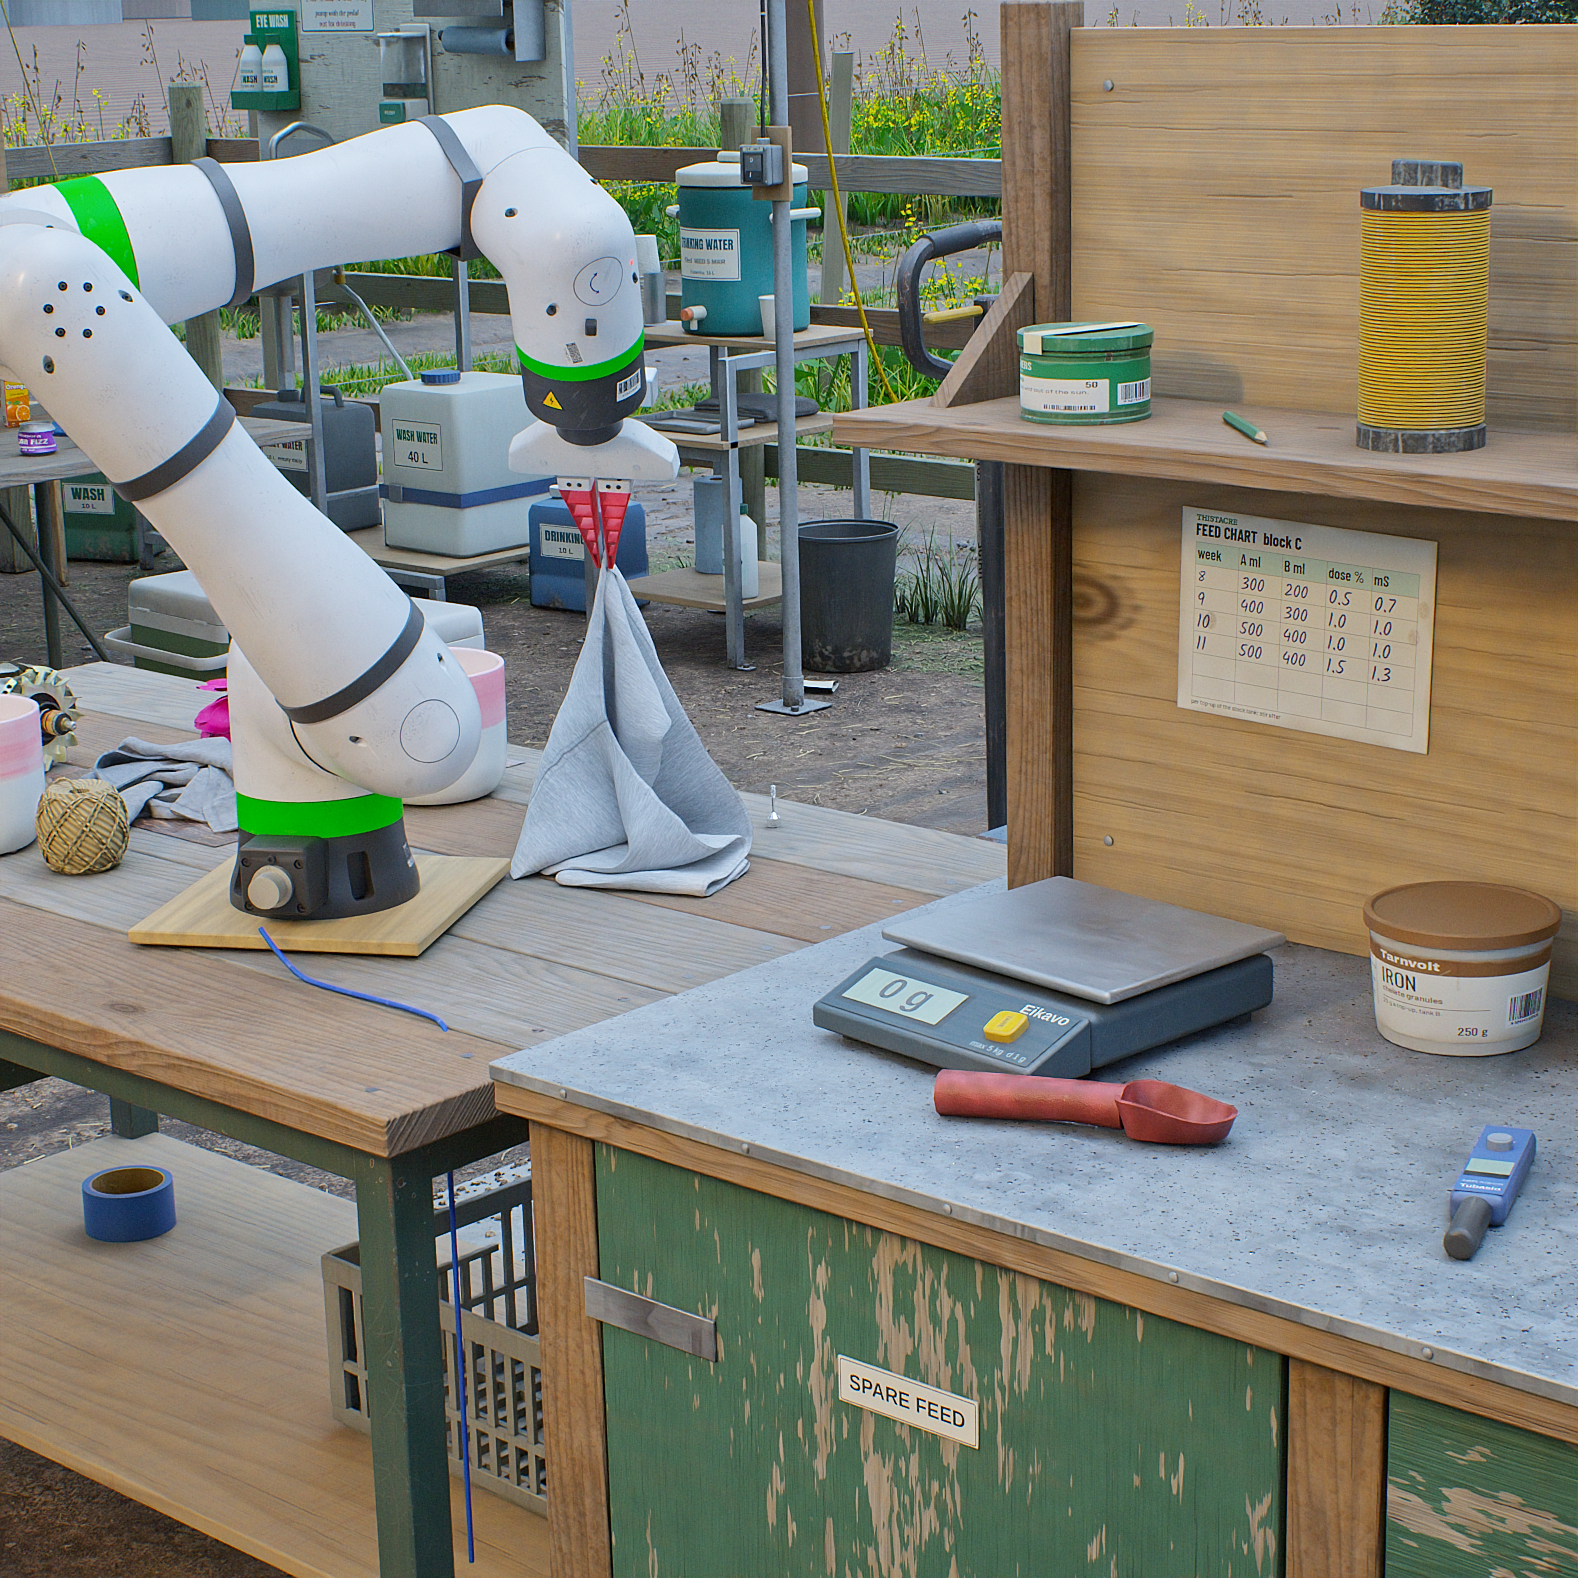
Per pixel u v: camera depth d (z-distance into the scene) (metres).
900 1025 2.086
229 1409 2.973
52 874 2.772
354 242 2.494
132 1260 3.324
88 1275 3.289
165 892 2.708
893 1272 1.934
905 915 2.417
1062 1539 1.885
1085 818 2.432
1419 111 2.120
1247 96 2.206
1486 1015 2.067
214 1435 2.921
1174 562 2.328
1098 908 2.211
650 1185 2.065
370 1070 2.257
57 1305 3.216
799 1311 1.996
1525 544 2.133
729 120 7.790
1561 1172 1.879
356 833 2.566
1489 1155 1.856
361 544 8.232
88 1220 3.387
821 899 2.639
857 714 6.786
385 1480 2.291
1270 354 2.237
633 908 2.628
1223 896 2.360
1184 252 2.267
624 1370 2.120
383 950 2.504
